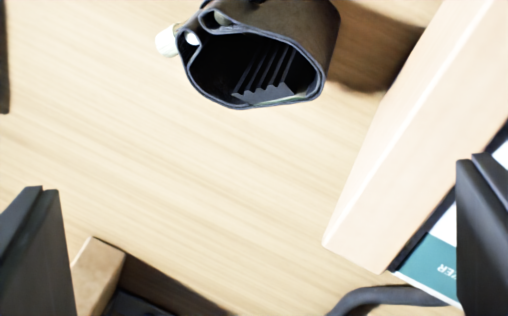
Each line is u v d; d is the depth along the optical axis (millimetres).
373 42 282
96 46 326
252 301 399
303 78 274
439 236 232
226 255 383
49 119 364
